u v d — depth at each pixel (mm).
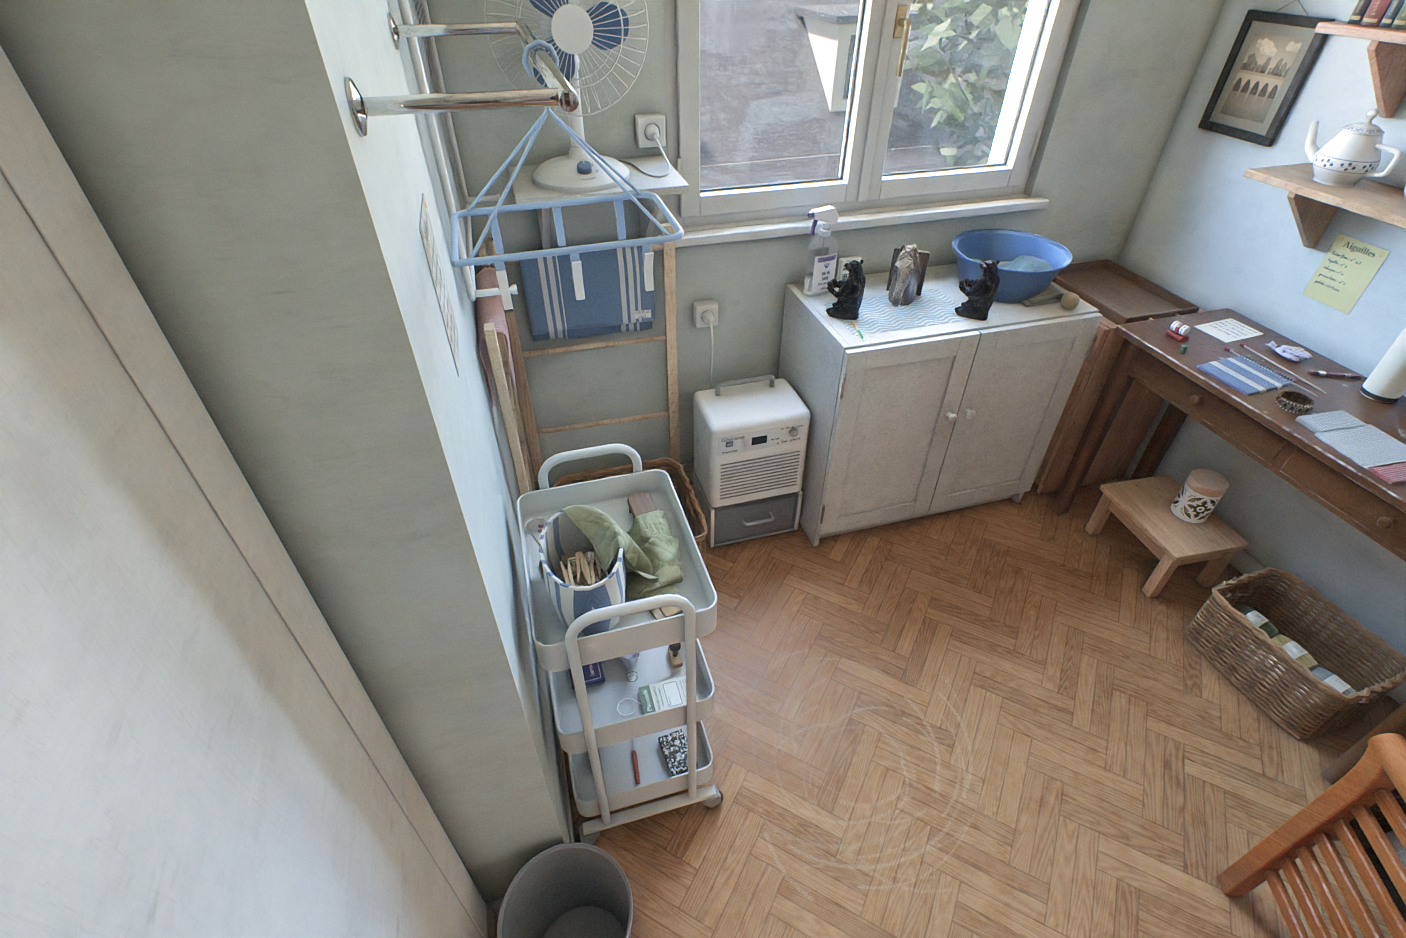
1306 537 1988
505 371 1869
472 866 1279
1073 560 2235
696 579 1294
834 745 1732
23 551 366
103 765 395
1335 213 1777
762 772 1677
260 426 629
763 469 2107
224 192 508
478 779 1100
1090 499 2470
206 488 564
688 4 1591
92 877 372
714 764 1692
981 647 1967
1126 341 1992
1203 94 2048
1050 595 2119
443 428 729
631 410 2246
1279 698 1762
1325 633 1868
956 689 1859
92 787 384
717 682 1874
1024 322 1919
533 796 1183
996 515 2402
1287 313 1931
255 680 594
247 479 658
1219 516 2238
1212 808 1612
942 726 1774
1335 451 1515
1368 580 1853
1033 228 2248
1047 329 1933
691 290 2037
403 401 654
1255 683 1815
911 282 1945
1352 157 1595
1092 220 2296
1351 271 1764
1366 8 1507
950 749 1725
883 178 2013
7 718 337
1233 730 1768
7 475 364
